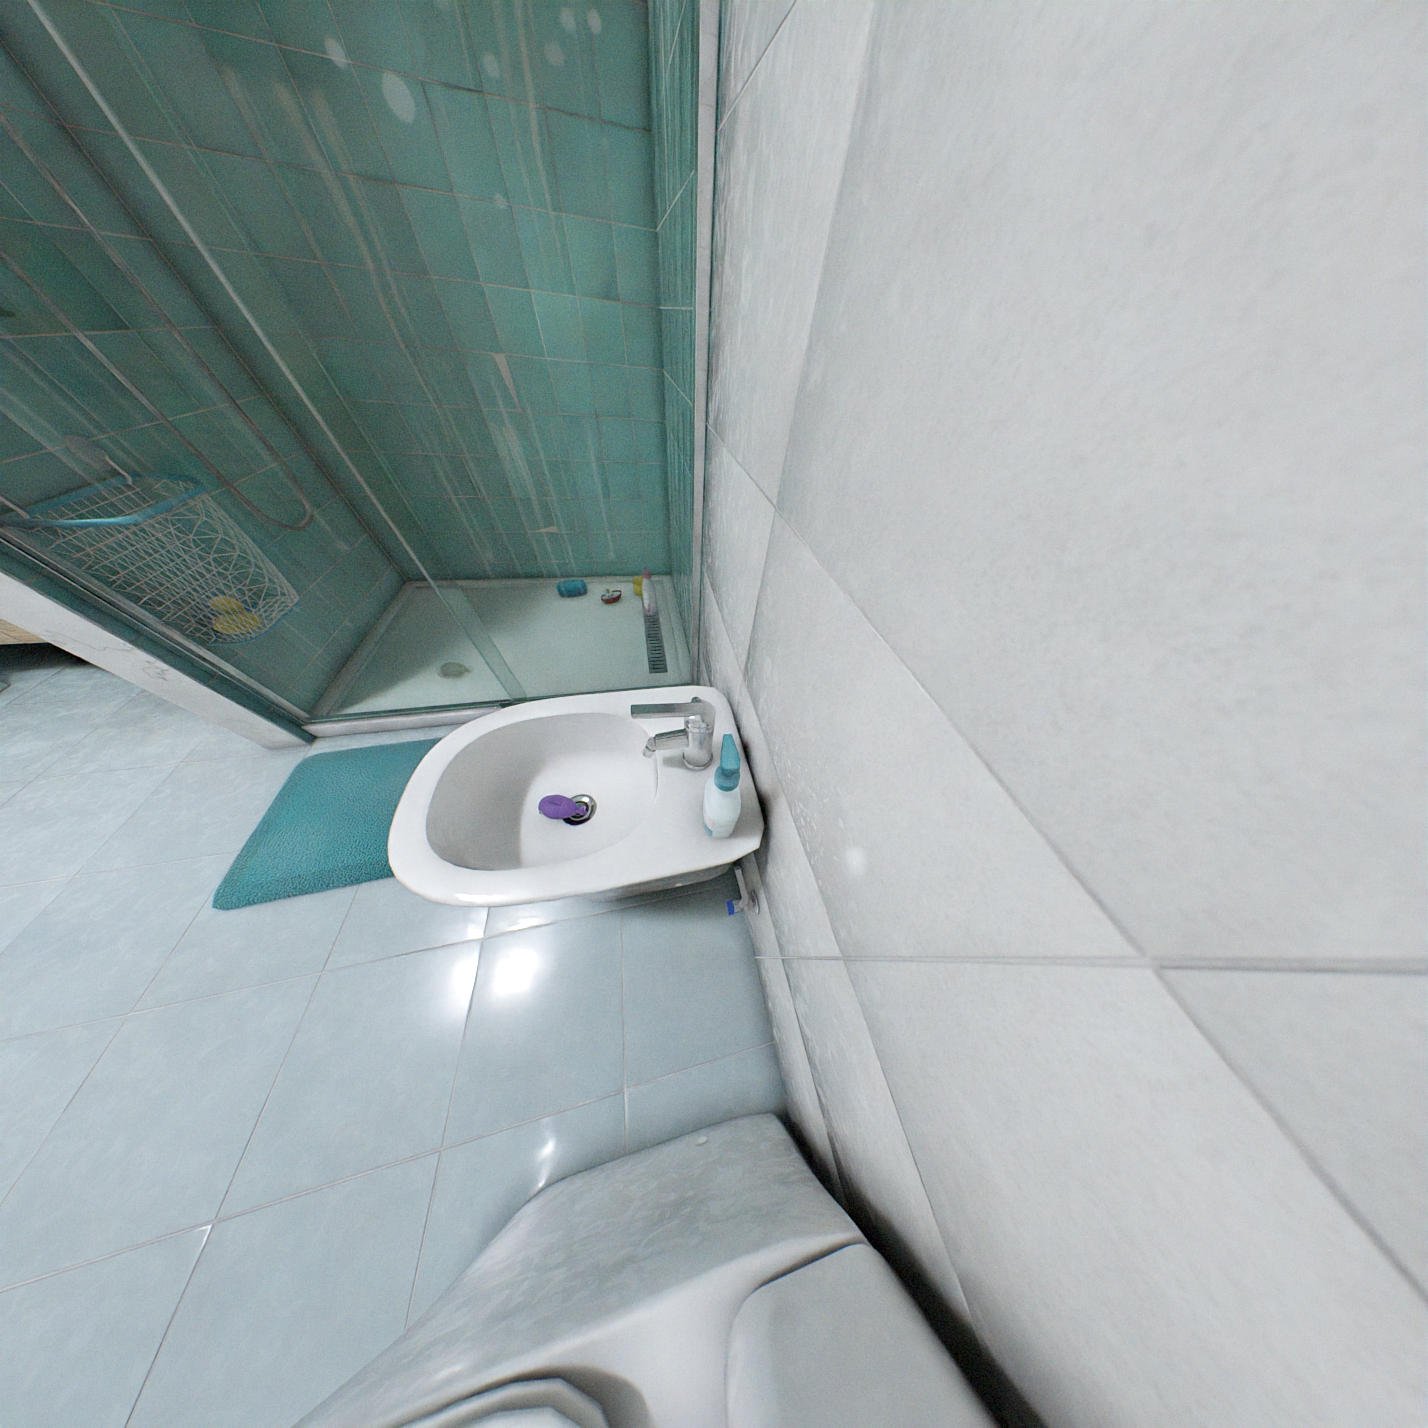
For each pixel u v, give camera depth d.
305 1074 0.549
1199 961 0.092
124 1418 0.377
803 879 0.373
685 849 0.443
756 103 0.273
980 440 0.131
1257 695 0.077
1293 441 0.070
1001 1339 0.174
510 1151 0.517
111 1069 0.535
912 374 0.158
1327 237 0.064
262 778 0.857
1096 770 0.108
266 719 0.832
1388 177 0.059
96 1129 0.498
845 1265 0.232
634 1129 0.541
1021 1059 0.145
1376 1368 0.073
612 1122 0.544
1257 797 0.079
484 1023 0.605
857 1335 0.191
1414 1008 0.064
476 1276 0.345
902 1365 0.174
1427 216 0.056
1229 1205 0.091
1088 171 0.094
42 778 0.813
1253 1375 0.090
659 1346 0.223
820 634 0.272
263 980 0.617
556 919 0.715
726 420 0.452
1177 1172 0.100
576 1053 0.590
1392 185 0.058
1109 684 0.102
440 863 0.408
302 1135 0.510
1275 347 0.070
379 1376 0.241
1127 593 0.096
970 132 0.122
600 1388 0.213
